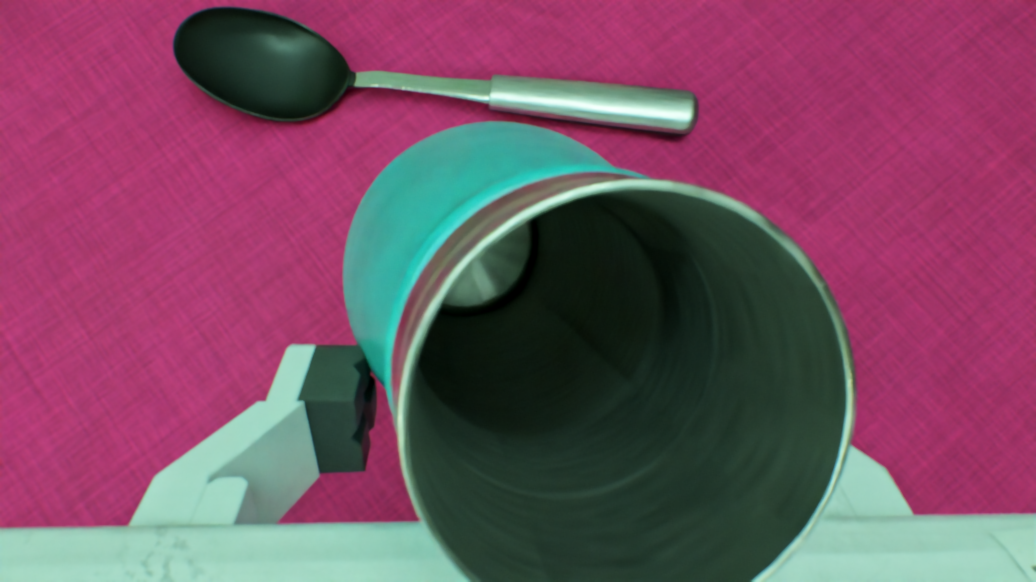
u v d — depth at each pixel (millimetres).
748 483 67
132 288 411
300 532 83
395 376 61
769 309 66
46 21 450
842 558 80
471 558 56
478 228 58
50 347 404
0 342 405
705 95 438
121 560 79
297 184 425
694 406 85
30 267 414
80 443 392
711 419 79
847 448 56
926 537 83
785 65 442
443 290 51
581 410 126
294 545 81
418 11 451
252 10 423
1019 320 406
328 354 124
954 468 387
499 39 447
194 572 78
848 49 444
